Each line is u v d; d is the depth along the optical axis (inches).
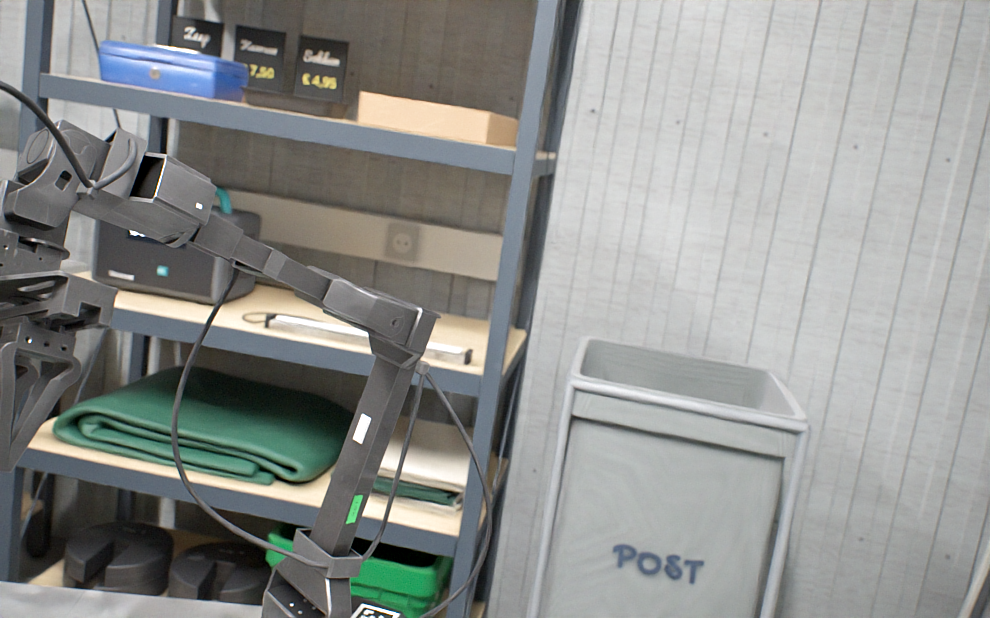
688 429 67.12
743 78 81.52
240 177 90.38
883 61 79.58
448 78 85.69
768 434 66.26
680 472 68.39
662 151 83.74
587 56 83.60
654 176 84.17
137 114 91.12
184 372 30.65
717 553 68.81
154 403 77.05
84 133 25.01
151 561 79.84
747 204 83.23
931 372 82.81
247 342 69.12
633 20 82.33
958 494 83.98
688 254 84.70
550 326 87.78
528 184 63.94
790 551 86.99
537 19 62.24
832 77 80.43
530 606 70.89
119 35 90.47
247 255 28.87
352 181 88.62
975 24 78.15
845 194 81.78
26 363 24.36
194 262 74.04
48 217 23.65
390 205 88.36
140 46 72.05
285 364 92.75
